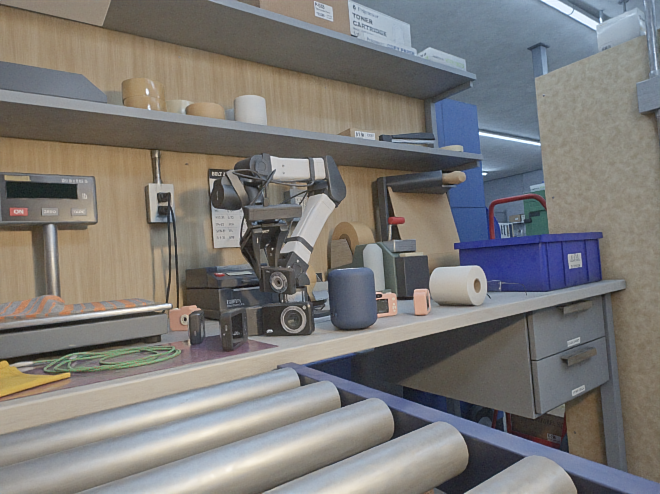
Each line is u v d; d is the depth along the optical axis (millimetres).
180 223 1434
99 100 1056
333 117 1836
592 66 1563
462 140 2360
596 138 1563
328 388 551
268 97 1660
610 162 1531
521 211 12092
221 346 785
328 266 1768
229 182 975
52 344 782
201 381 638
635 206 1475
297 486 316
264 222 957
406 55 1694
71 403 542
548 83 1692
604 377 1465
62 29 1274
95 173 1299
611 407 1495
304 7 1453
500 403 1320
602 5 3797
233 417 475
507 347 1293
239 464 373
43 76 992
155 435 431
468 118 2405
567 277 1377
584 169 1601
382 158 1758
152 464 417
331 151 1585
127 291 1327
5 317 812
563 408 2122
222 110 1264
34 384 576
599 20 4028
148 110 1116
